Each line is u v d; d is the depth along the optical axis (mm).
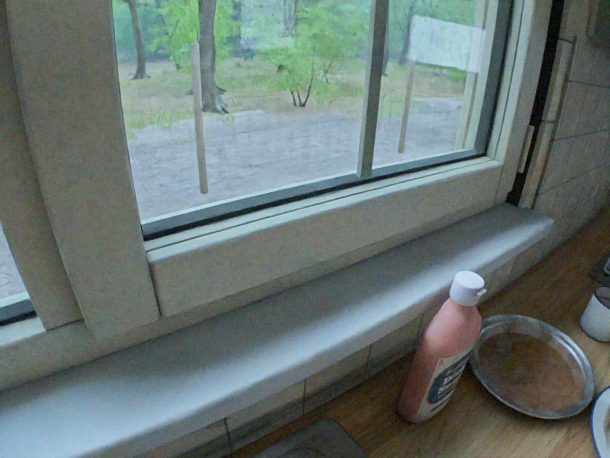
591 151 758
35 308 258
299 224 351
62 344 284
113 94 211
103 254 253
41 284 253
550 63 509
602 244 924
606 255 862
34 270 246
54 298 264
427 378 422
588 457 402
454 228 558
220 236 317
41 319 264
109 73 203
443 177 464
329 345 348
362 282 434
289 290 417
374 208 403
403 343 557
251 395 307
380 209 410
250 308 389
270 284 396
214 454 411
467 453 430
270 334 357
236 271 333
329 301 403
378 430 466
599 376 525
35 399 266
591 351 576
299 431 460
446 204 487
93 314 268
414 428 467
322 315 384
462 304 387
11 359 260
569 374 530
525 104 505
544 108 543
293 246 360
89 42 188
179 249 297
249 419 416
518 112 502
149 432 259
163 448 354
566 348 565
